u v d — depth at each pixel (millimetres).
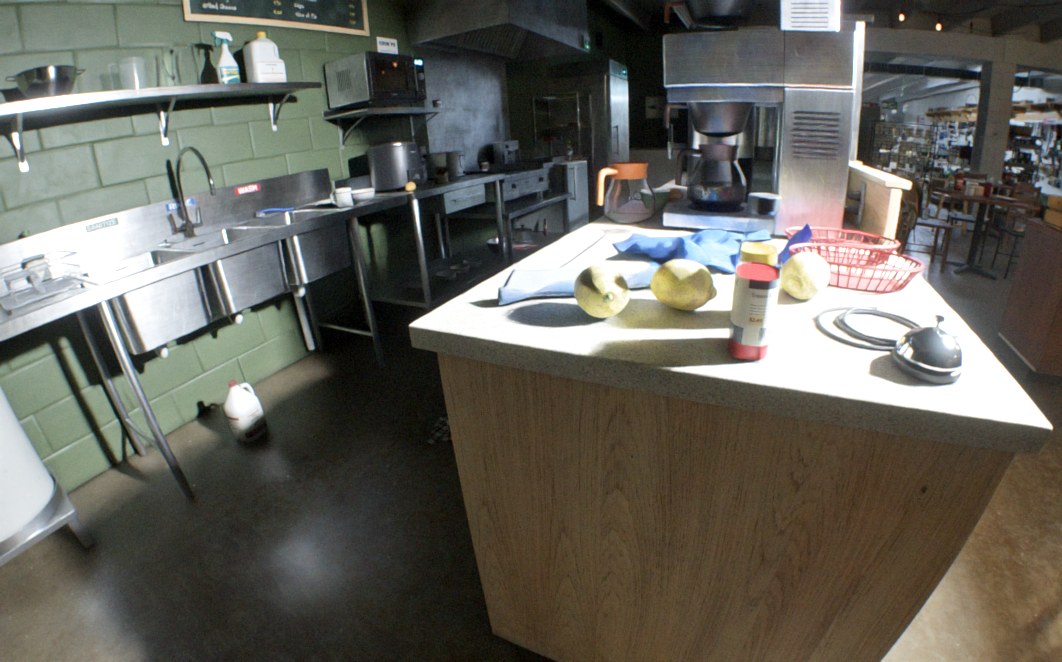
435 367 2465
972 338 496
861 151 7911
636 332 589
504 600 882
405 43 2977
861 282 711
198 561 1246
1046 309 1659
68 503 1222
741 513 535
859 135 8085
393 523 1439
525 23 2807
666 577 641
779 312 620
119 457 1701
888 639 499
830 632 540
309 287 2570
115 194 1574
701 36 916
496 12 2640
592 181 5204
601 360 532
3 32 1021
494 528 784
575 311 668
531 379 605
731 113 993
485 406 666
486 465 720
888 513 440
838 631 533
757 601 579
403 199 2397
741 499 527
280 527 1411
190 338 2002
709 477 537
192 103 1801
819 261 628
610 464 601
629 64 7552
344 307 2923
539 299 724
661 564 634
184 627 1017
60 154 1336
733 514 541
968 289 3066
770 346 526
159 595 1105
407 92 2575
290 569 1248
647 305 673
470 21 2740
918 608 460
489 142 4155
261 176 2227
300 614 1101
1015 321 1944
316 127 2483
